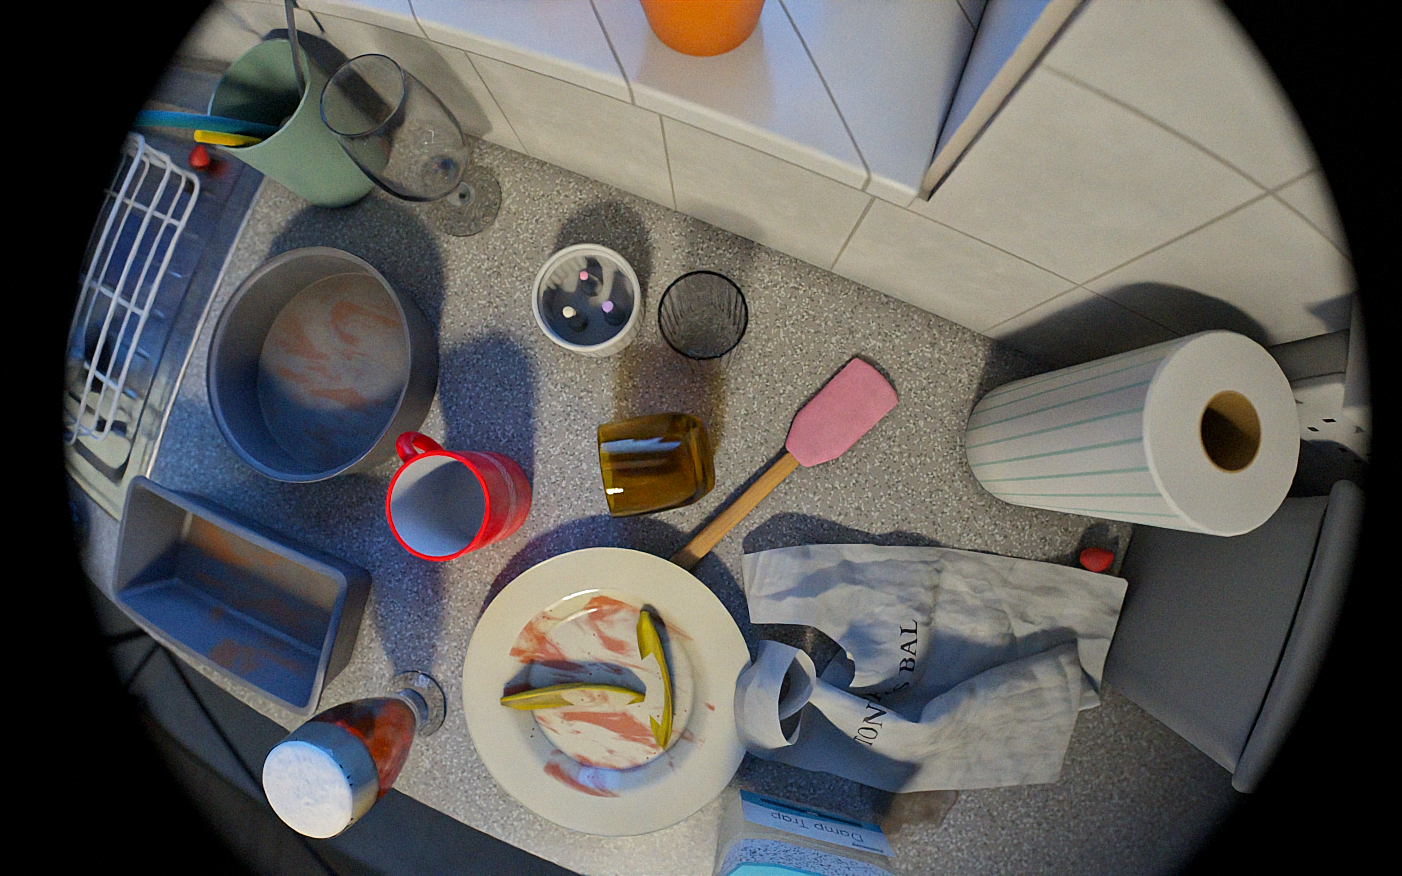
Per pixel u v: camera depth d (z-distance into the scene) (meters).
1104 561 0.465
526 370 0.501
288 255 0.451
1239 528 0.268
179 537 0.484
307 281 0.497
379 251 0.509
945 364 0.501
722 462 0.495
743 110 0.318
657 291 0.506
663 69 0.320
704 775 0.456
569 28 0.322
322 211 0.512
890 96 0.318
